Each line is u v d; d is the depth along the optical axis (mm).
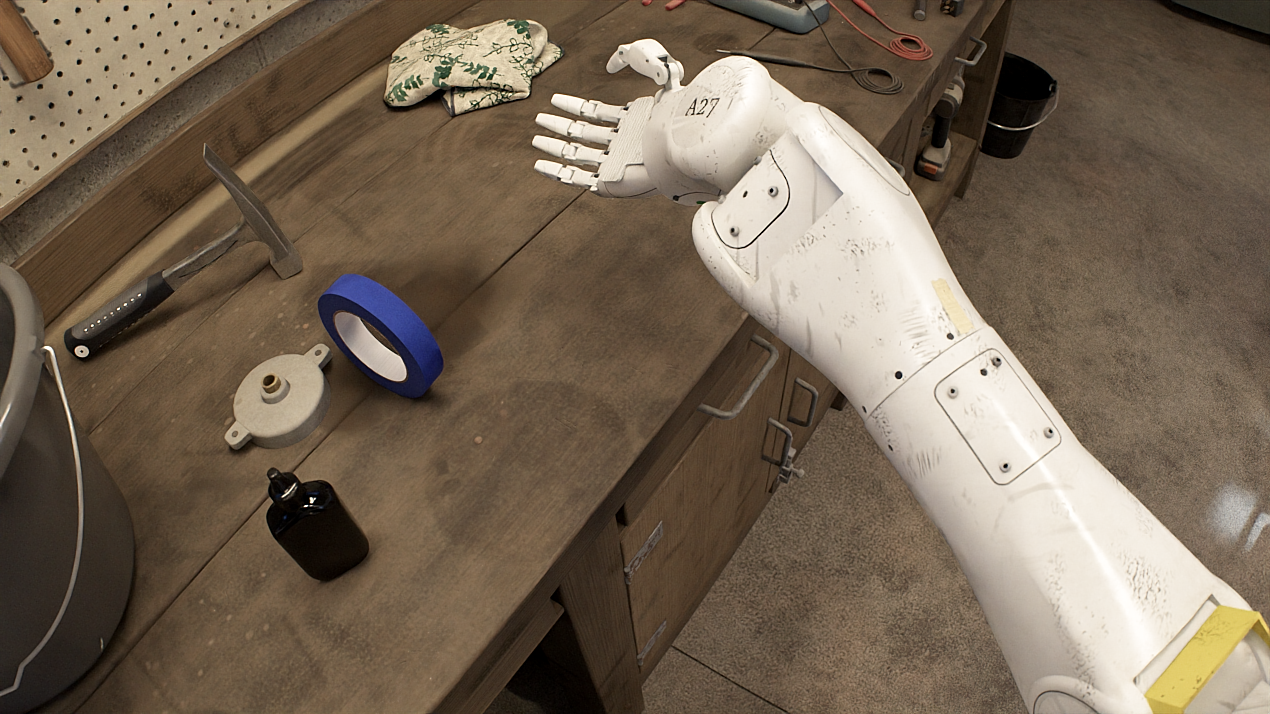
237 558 557
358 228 797
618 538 758
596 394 647
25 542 383
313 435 630
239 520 579
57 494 419
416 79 907
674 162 441
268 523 484
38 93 633
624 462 605
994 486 309
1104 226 2078
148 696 478
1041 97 2190
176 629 515
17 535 375
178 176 827
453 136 894
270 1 841
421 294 728
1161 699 240
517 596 537
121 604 499
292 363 655
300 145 911
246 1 816
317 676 497
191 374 679
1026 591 294
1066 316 1856
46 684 437
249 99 870
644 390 648
